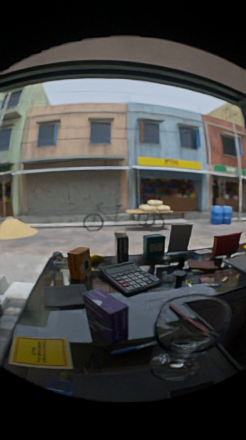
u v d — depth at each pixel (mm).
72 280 590
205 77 912
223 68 650
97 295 334
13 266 3199
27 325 319
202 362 211
